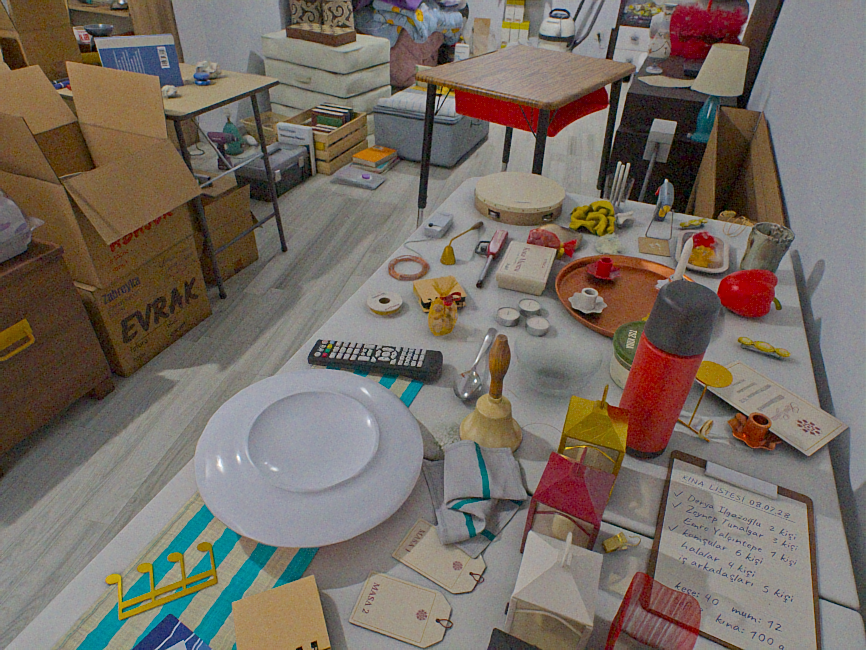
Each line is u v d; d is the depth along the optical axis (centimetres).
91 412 173.9
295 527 56.8
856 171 101.9
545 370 84.3
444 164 342.0
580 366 85.3
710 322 58.9
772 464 71.4
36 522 143.4
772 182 157.0
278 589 53.9
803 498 67.1
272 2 388.4
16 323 145.8
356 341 88.2
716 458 71.9
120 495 150.5
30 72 176.0
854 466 73.0
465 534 60.6
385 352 82.7
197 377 188.0
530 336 90.8
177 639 52.0
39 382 156.1
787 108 177.6
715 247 116.6
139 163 166.0
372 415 68.4
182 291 198.8
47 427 168.5
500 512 64.2
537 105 155.7
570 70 185.3
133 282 178.3
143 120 176.2
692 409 78.8
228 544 59.8
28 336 147.9
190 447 164.3
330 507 58.5
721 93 228.0
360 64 354.0
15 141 141.2
